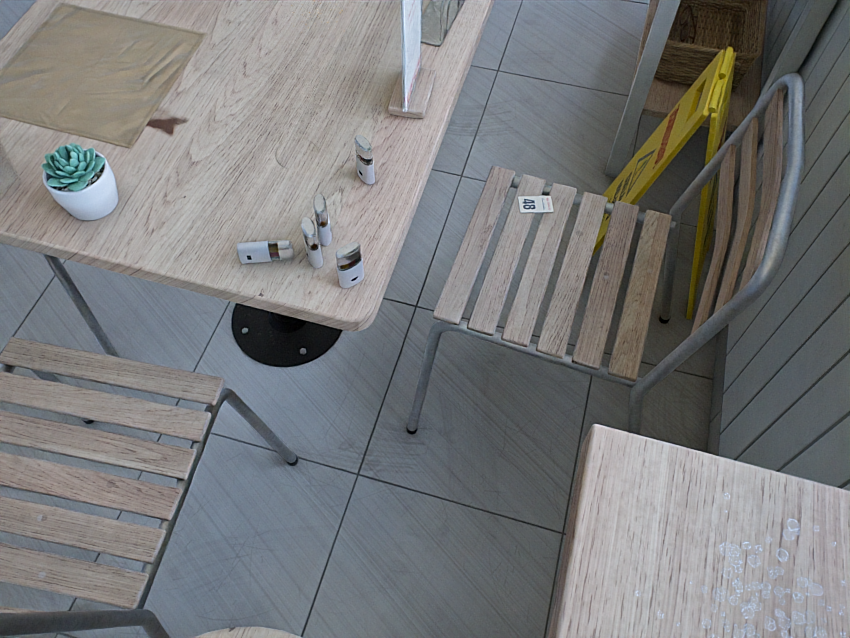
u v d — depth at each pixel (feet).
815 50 5.209
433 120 3.728
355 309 3.126
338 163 3.569
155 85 3.841
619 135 6.338
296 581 4.865
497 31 7.843
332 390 5.601
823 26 5.174
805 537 1.623
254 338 5.815
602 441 1.737
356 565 4.921
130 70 3.899
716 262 3.745
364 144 3.317
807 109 5.039
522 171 6.796
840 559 1.600
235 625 4.725
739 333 5.270
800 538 1.622
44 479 3.779
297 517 5.088
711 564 1.591
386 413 5.504
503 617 4.755
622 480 1.687
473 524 5.067
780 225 3.131
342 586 4.851
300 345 5.782
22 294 6.049
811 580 1.576
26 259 6.235
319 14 4.164
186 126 3.693
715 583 1.570
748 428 4.584
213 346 5.801
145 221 3.372
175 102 3.783
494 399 5.568
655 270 4.510
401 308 5.997
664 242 4.624
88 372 4.071
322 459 5.309
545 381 5.650
